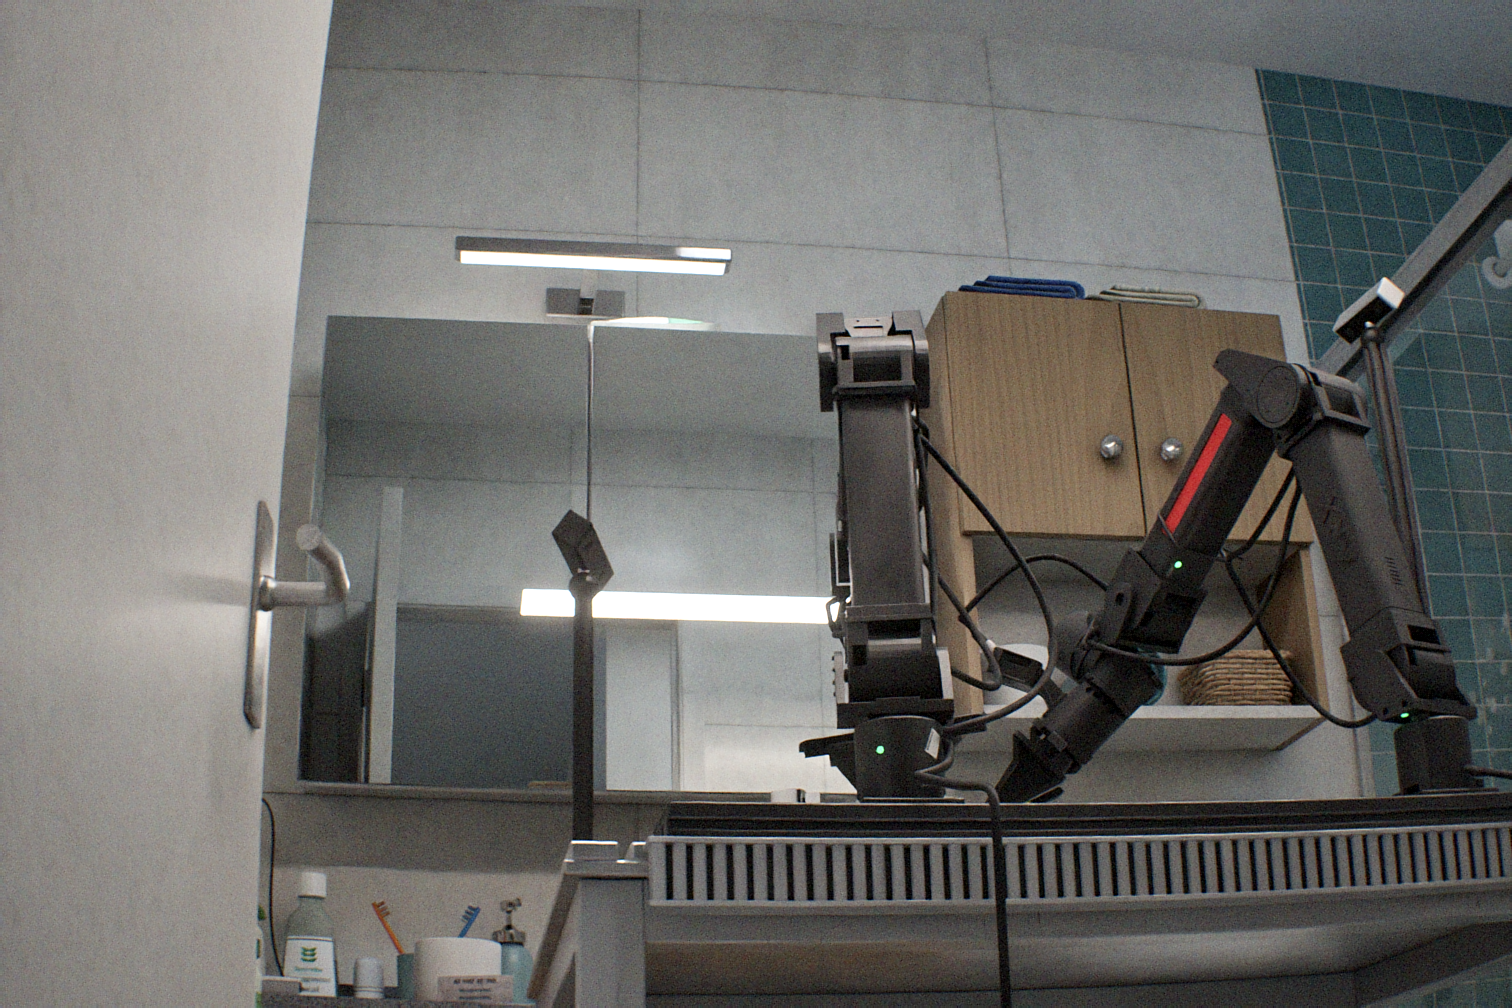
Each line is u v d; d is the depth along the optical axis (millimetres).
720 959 1492
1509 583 2921
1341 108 3249
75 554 774
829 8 3089
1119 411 2687
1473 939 1561
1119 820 1242
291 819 2473
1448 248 2499
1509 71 3226
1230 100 3208
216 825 1080
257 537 1226
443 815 2511
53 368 734
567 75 3002
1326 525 1456
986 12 3104
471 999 2049
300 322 2758
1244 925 1220
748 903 1133
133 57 842
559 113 2971
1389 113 3267
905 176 3027
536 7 3047
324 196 2847
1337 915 1232
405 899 2457
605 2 3055
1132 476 2650
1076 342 2720
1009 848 1174
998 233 3013
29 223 690
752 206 2958
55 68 710
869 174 3017
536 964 1513
